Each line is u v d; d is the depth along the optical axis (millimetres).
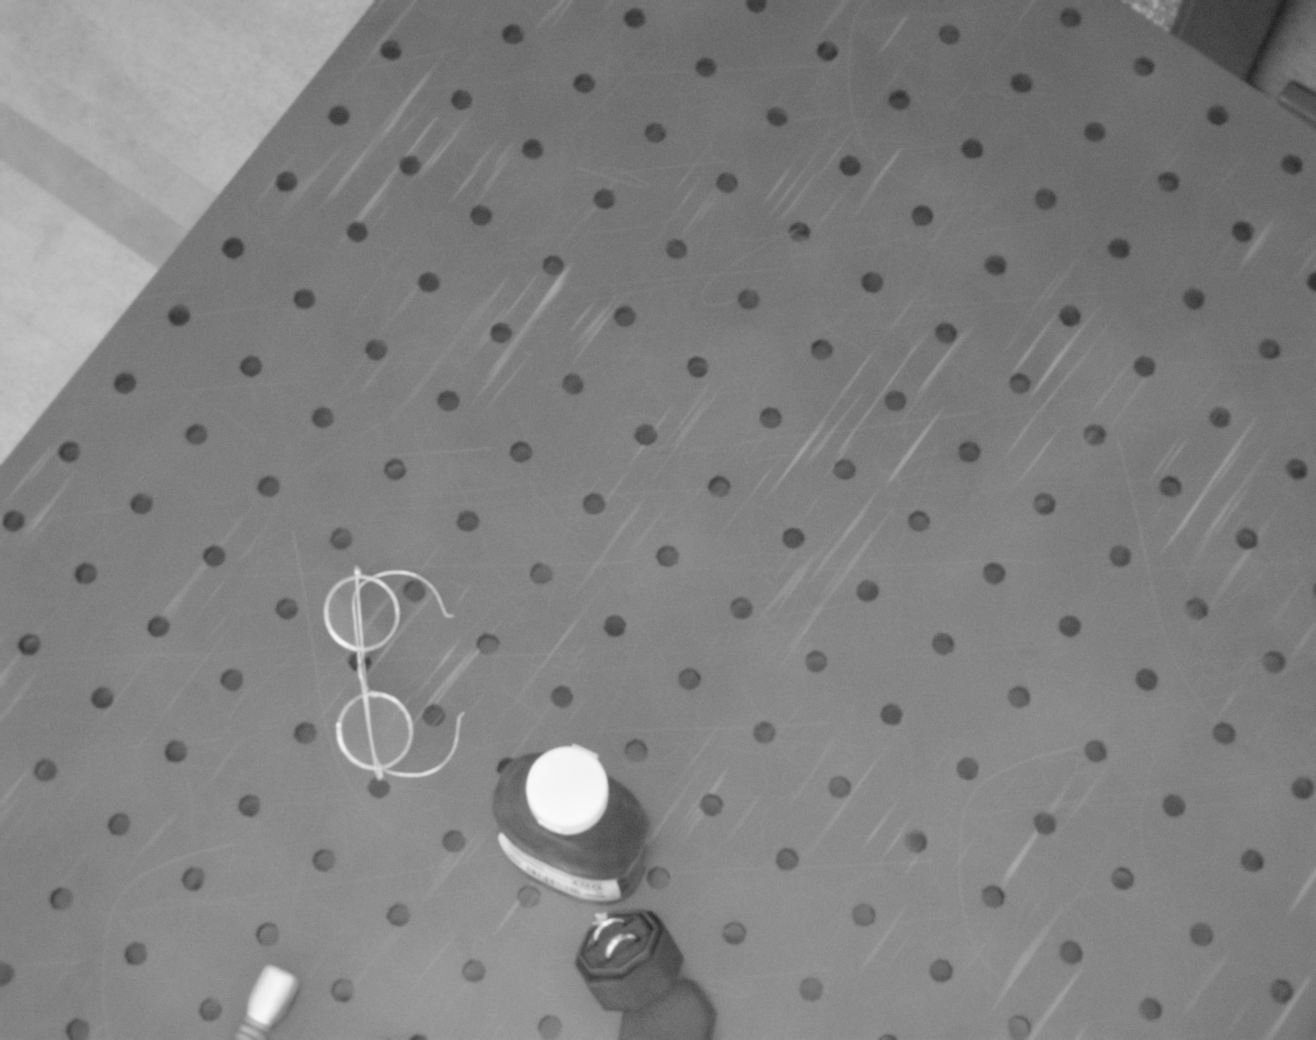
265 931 1938
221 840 1938
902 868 1938
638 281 2022
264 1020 1896
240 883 1932
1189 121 2049
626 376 2007
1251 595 1979
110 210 2947
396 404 2002
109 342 2009
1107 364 2012
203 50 2984
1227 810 1948
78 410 1999
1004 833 1943
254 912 1929
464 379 2006
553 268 2036
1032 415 2004
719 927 1929
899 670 1966
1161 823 1946
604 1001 1886
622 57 2056
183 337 2011
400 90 2049
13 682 1959
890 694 1962
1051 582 1979
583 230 2029
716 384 2007
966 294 2022
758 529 1985
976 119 2048
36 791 1944
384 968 1922
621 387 2006
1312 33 2729
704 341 2013
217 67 2980
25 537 1980
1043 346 2014
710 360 2010
